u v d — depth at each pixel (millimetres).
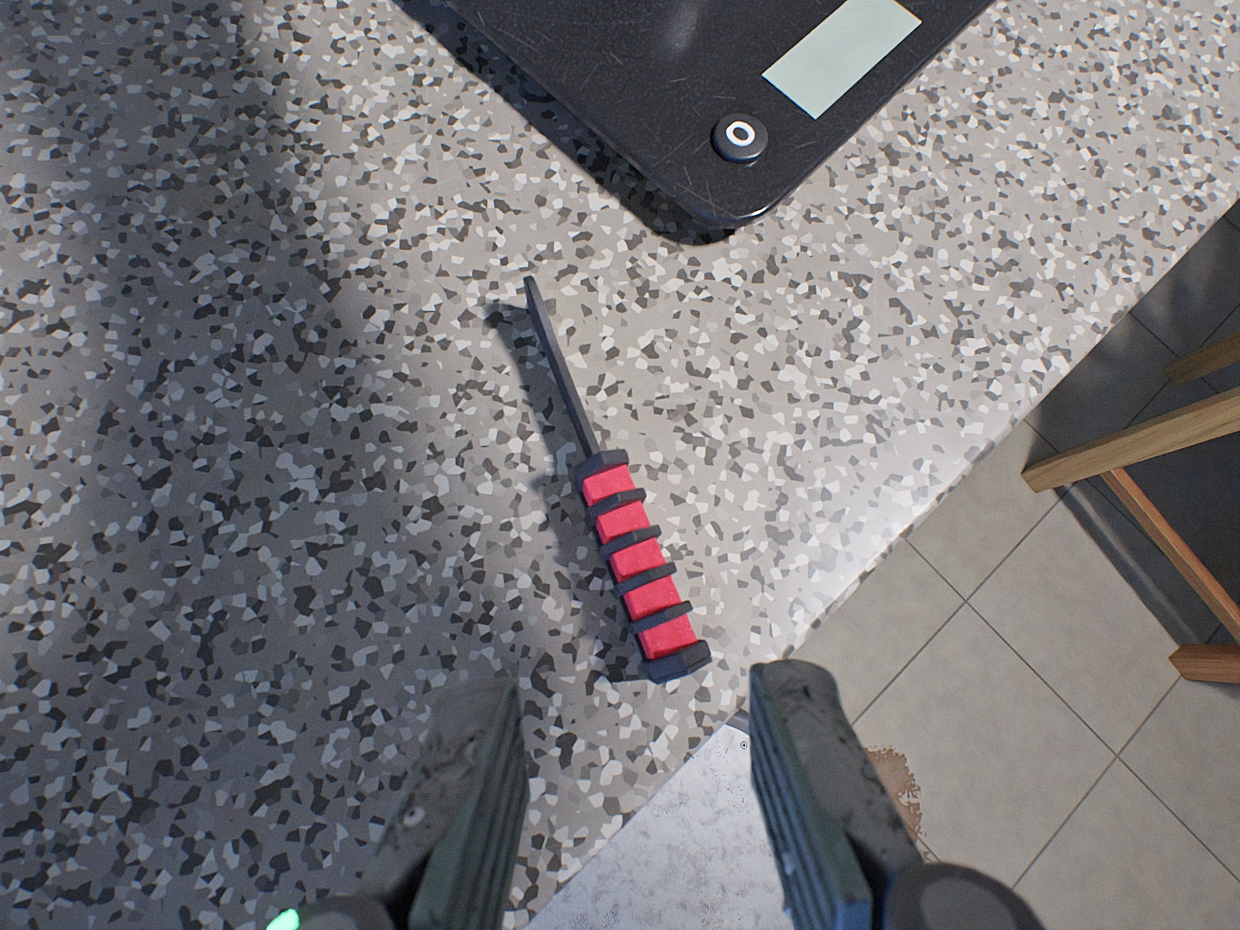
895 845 76
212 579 192
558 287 222
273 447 202
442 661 191
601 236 228
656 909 747
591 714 190
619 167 235
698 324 222
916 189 242
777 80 226
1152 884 1037
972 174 245
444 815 83
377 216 224
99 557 191
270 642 189
